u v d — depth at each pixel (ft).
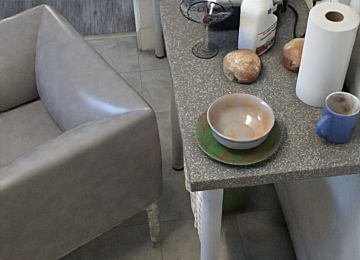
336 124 4.223
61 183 5.274
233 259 7.083
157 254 7.135
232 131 4.405
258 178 4.202
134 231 7.366
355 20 4.189
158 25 9.225
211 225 4.714
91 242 7.256
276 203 7.660
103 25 10.361
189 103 4.684
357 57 4.520
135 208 6.281
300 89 4.654
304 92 4.619
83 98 5.876
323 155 4.298
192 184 4.149
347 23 4.164
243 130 4.412
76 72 6.008
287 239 7.277
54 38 6.353
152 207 6.584
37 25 6.584
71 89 5.986
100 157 5.388
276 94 4.754
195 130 4.387
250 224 7.433
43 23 6.562
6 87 6.446
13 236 5.311
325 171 4.250
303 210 6.571
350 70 4.690
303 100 4.678
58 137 5.366
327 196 5.673
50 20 6.524
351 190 5.010
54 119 6.332
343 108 4.413
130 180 5.886
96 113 5.782
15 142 6.202
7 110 6.713
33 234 5.470
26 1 10.884
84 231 5.961
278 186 7.647
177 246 7.212
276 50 5.147
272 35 5.069
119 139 5.405
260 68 4.833
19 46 6.442
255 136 4.361
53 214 5.469
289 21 5.443
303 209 6.567
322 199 5.840
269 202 7.671
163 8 5.593
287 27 5.379
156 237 7.062
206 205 4.541
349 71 4.713
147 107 5.528
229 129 4.420
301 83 4.608
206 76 4.910
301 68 4.546
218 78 4.892
